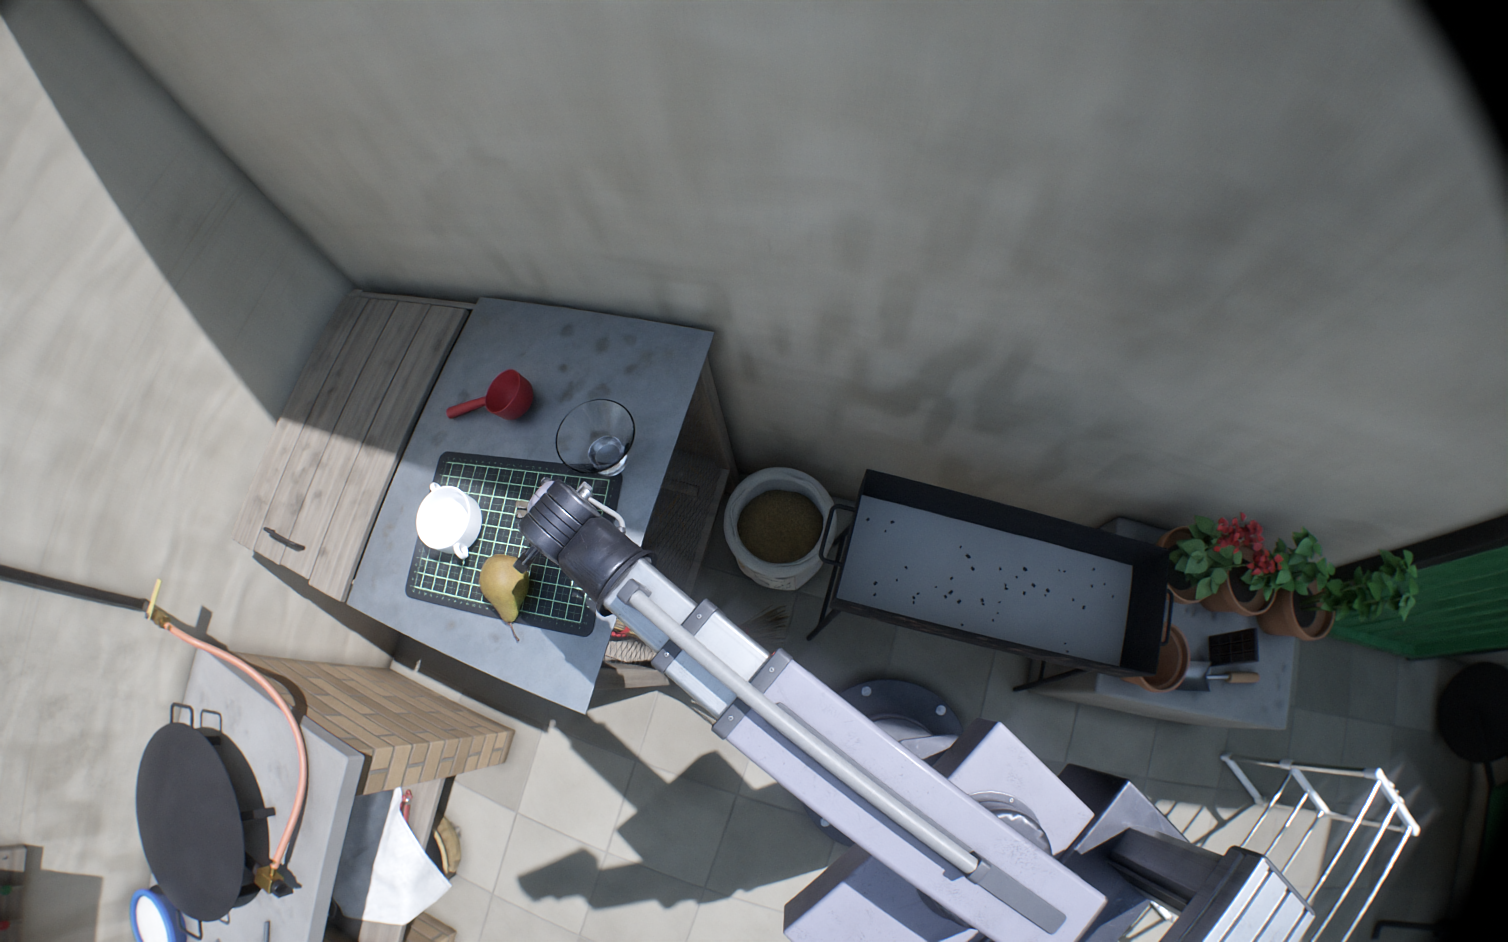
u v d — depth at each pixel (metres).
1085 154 0.435
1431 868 0.847
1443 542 0.597
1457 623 0.818
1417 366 0.392
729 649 0.502
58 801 0.614
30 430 0.561
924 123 0.483
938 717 1.394
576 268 0.941
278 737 0.877
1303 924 0.254
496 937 1.375
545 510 0.575
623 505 0.900
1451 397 0.387
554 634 0.849
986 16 0.351
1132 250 0.512
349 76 0.579
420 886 1.192
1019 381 0.839
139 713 0.822
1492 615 0.694
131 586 0.800
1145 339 0.628
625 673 1.032
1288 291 0.436
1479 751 0.798
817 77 0.474
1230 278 0.470
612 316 1.020
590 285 0.982
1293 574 0.790
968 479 1.257
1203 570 0.834
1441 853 0.850
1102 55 0.335
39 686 0.600
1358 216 0.312
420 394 1.018
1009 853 0.398
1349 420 0.537
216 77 0.582
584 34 0.485
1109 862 0.474
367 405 1.034
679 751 1.509
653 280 0.915
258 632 1.154
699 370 0.957
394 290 1.209
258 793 0.844
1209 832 1.155
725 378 1.180
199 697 0.928
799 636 1.567
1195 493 0.918
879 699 1.435
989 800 0.544
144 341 0.747
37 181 0.463
